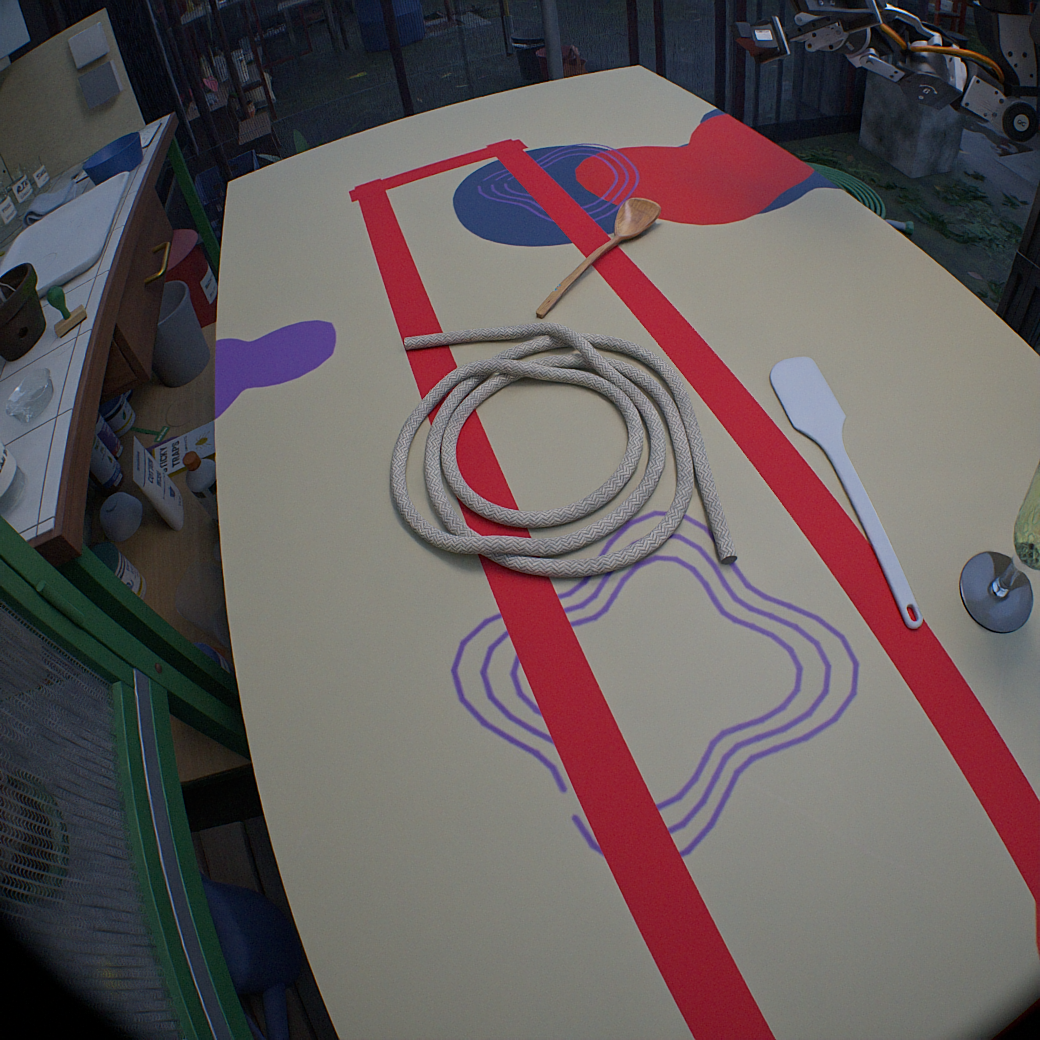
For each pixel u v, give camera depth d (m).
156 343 1.404
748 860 0.308
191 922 0.321
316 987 0.665
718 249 0.666
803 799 0.326
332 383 0.587
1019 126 0.584
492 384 0.549
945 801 0.306
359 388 0.578
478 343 0.600
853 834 0.306
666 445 0.505
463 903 0.305
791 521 0.450
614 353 0.575
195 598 1.129
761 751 0.350
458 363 0.586
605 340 0.571
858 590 0.409
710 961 0.270
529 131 0.905
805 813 0.321
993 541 0.416
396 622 0.429
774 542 0.441
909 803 0.311
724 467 0.486
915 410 0.503
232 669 0.891
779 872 0.300
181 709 0.509
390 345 0.612
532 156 0.845
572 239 0.697
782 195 0.734
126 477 1.353
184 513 1.267
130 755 0.371
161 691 0.467
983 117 0.595
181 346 1.464
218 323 0.676
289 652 0.418
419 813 0.343
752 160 0.798
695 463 0.480
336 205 0.819
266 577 0.458
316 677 0.405
